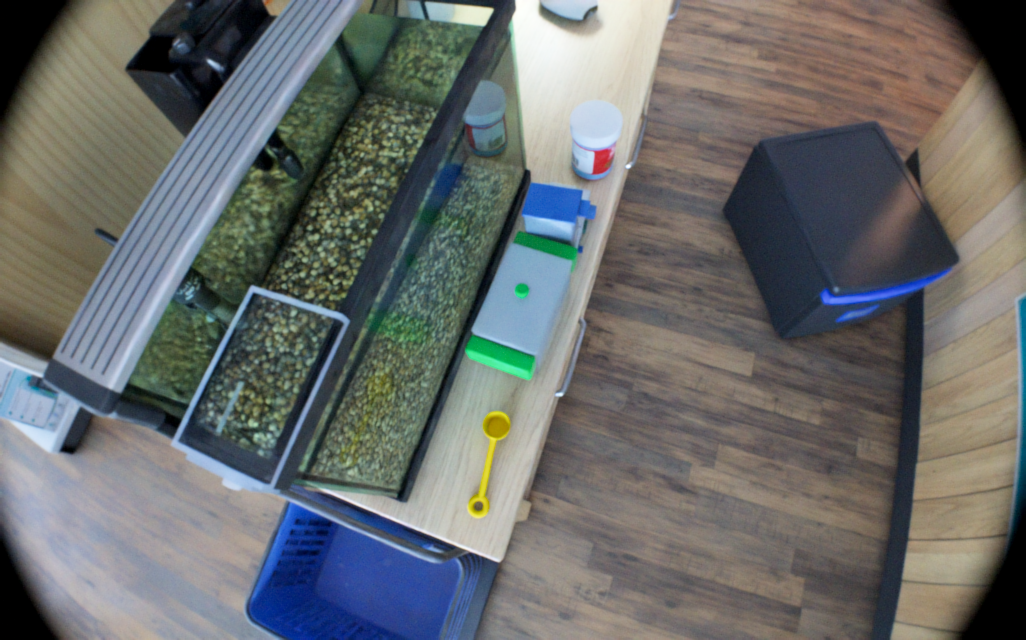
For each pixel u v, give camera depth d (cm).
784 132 178.2
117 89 50.7
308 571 113.7
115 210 55.5
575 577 130.3
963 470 101.4
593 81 82.2
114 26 47.2
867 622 116.7
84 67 45.6
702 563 128.1
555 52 85.8
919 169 156.3
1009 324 96.8
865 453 133.4
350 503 110.9
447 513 58.5
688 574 127.4
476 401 63.3
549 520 136.5
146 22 51.0
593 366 151.8
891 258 116.8
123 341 28.7
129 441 157.9
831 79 186.6
